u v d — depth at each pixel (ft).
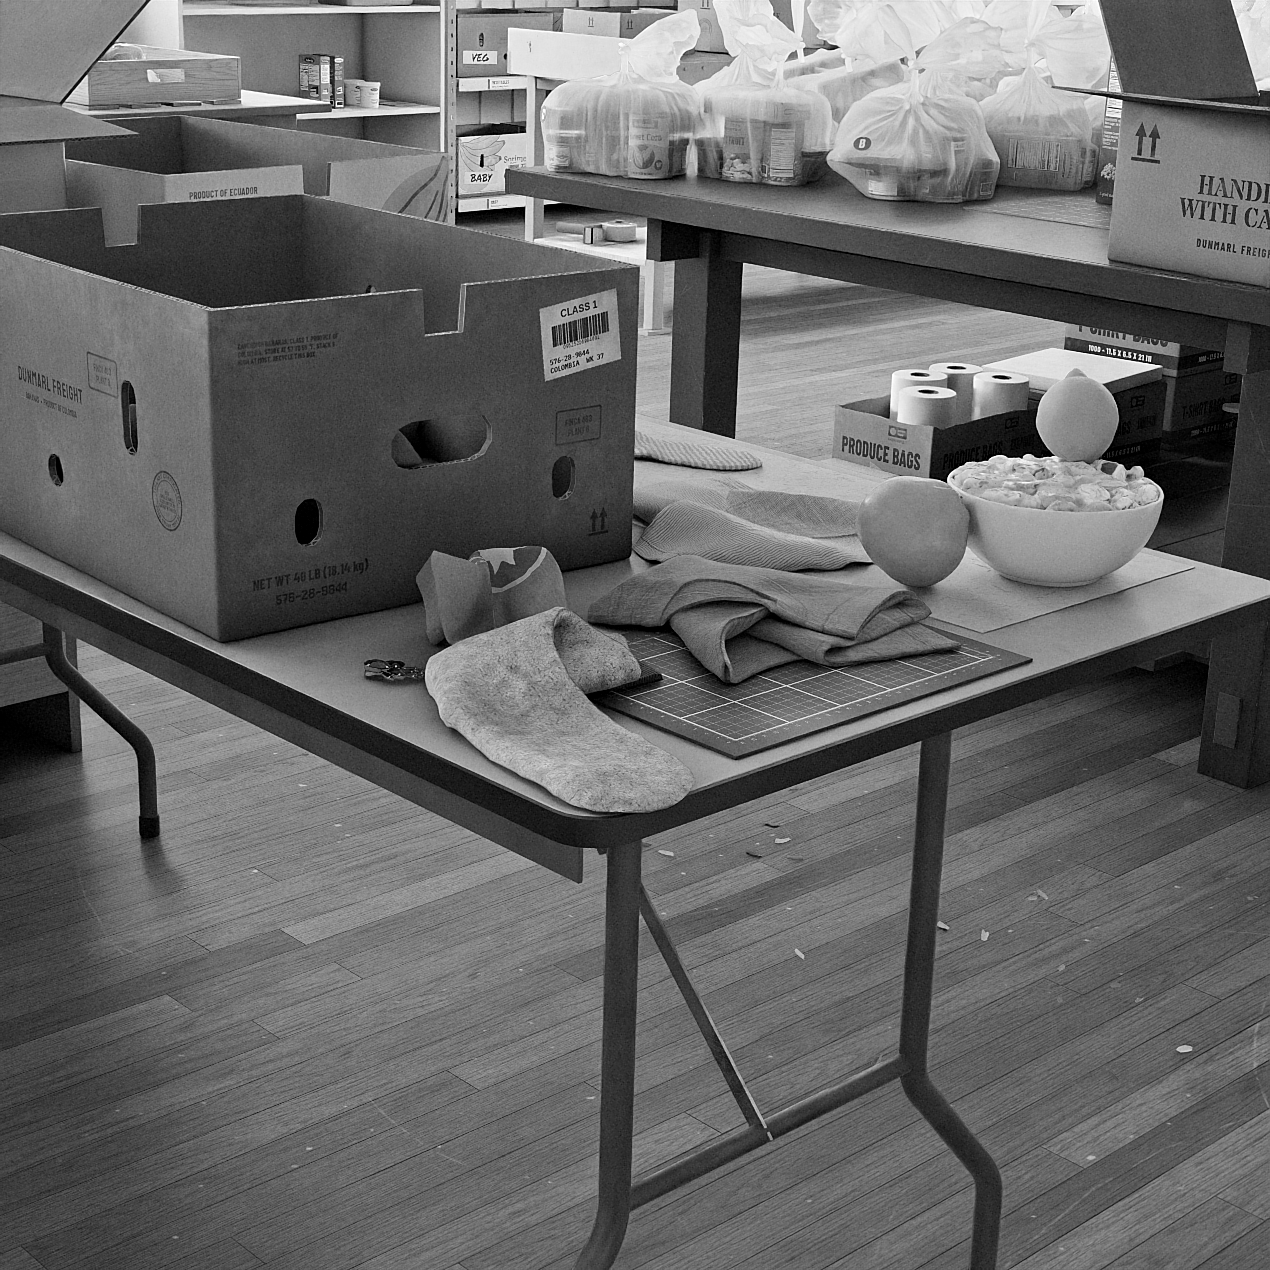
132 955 8.902
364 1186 7.364
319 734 5.011
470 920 9.296
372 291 7.826
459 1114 7.816
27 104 7.317
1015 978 8.936
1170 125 10.068
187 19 26.803
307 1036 8.316
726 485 6.541
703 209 12.169
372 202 7.725
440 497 5.394
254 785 10.624
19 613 10.551
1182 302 10.065
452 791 4.463
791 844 10.144
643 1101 7.937
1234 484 10.640
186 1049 8.196
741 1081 5.898
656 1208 7.291
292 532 5.141
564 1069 8.138
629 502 5.801
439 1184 7.389
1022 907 9.575
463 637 5.007
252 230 6.672
